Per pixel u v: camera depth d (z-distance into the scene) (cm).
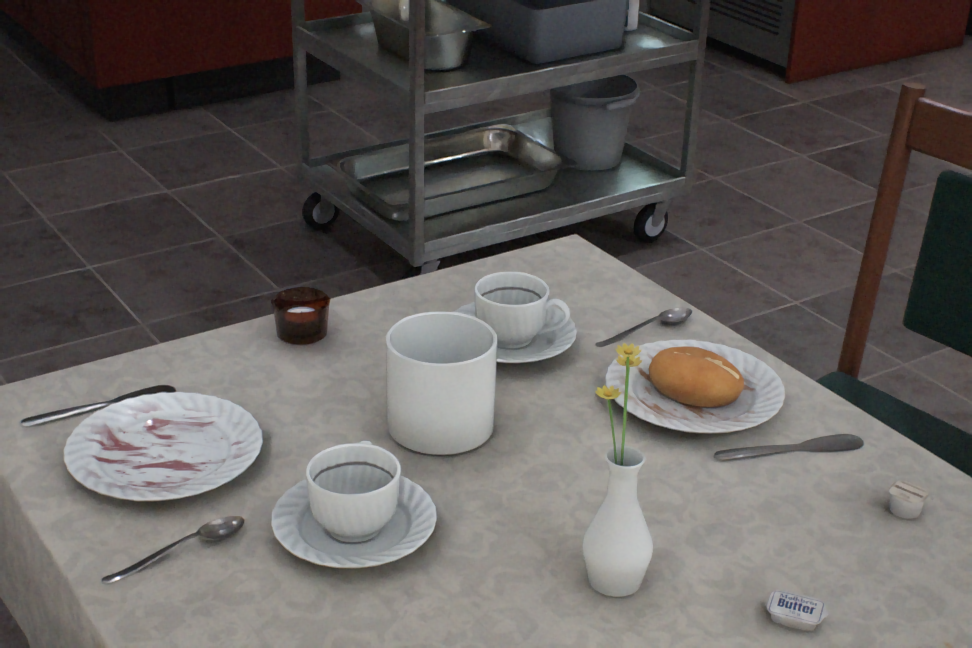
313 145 418.1
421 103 305.6
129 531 132.2
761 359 162.9
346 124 433.5
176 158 406.9
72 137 418.8
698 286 345.4
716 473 142.8
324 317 169.0
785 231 374.1
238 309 329.4
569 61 333.4
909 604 125.9
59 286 337.1
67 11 425.7
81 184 389.3
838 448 146.9
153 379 155.8
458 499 137.9
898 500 136.2
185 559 128.8
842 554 131.9
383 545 130.1
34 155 406.2
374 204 338.8
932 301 204.2
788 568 129.9
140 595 124.4
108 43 415.6
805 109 454.9
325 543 130.2
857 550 132.5
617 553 122.8
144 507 135.5
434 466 142.6
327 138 423.1
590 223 375.5
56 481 138.8
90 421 144.7
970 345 201.2
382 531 132.0
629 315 171.3
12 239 358.5
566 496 138.7
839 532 134.8
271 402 152.3
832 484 141.6
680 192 359.9
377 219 332.4
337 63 330.3
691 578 128.3
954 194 198.2
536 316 159.5
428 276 179.0
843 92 469.8
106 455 141.5
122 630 120.4
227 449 142.7
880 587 127.8
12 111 435.9
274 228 368.0
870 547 132.9
